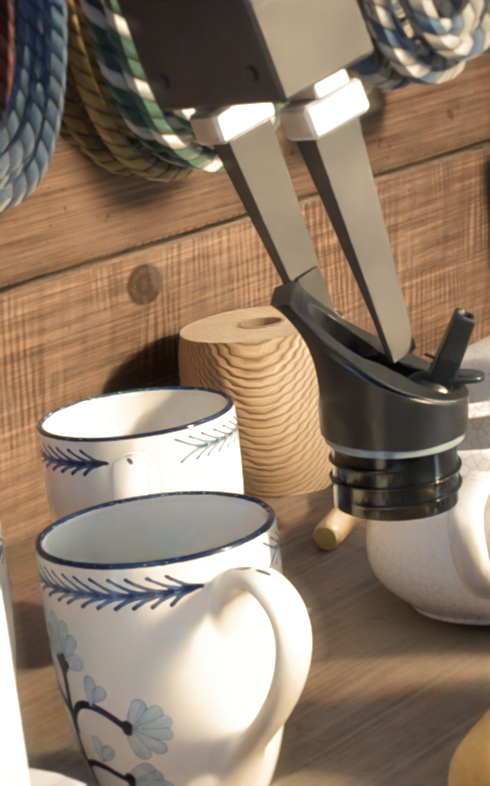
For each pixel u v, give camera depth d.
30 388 1.192
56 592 0.785
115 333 1.241
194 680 0.775
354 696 0.910
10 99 0.936
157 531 0.850
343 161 0.745
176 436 0.945
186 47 0.747
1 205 0.912
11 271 1.177
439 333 1.488
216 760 0.789
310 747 0.864
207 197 1.296
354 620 1.000
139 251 1.254
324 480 1.209
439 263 1.482
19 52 0.937
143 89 0.991
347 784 0.826
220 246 1.306
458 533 0.902
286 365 1.187
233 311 1.271
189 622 0.770
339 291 1.399
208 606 0.771
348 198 0.749
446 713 0.881
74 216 1.211
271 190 0.789
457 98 1.486
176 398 1.021
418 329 1.468
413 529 0.955
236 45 0.724
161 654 0.771
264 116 0.783
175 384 1.283
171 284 1.275
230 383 1.190
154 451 0.943
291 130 0.738
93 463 0.947
